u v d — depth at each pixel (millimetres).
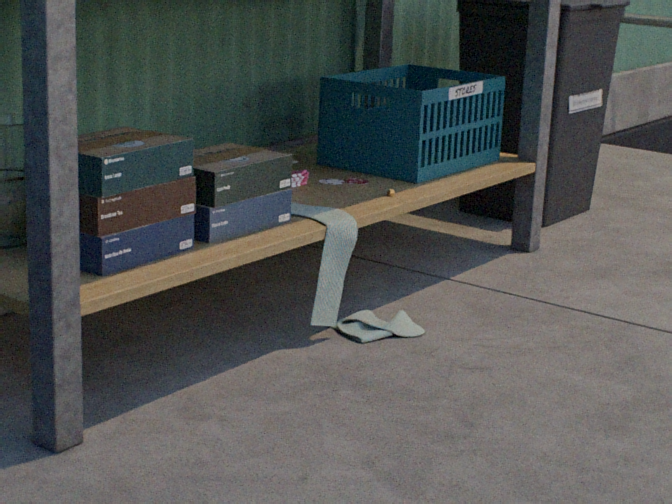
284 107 3314
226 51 3087
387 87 2930
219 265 2263
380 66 3463
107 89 2796
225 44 3080
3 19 2516
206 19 3004
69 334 1983
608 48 3624
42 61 1842
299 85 3355
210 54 3032
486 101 3132
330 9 3413
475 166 3150
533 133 3218
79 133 2757
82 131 2760
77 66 2715
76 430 2039
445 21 3909
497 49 3501
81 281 2103
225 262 2275
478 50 3539
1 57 2535
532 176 3245
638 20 4620
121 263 2167
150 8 2861
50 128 1868
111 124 2823
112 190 2111
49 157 1878
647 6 5173
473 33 3534
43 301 1954
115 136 2257
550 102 3224
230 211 2389
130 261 2185
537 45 3161
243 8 3114
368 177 2979
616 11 3595
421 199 2798
